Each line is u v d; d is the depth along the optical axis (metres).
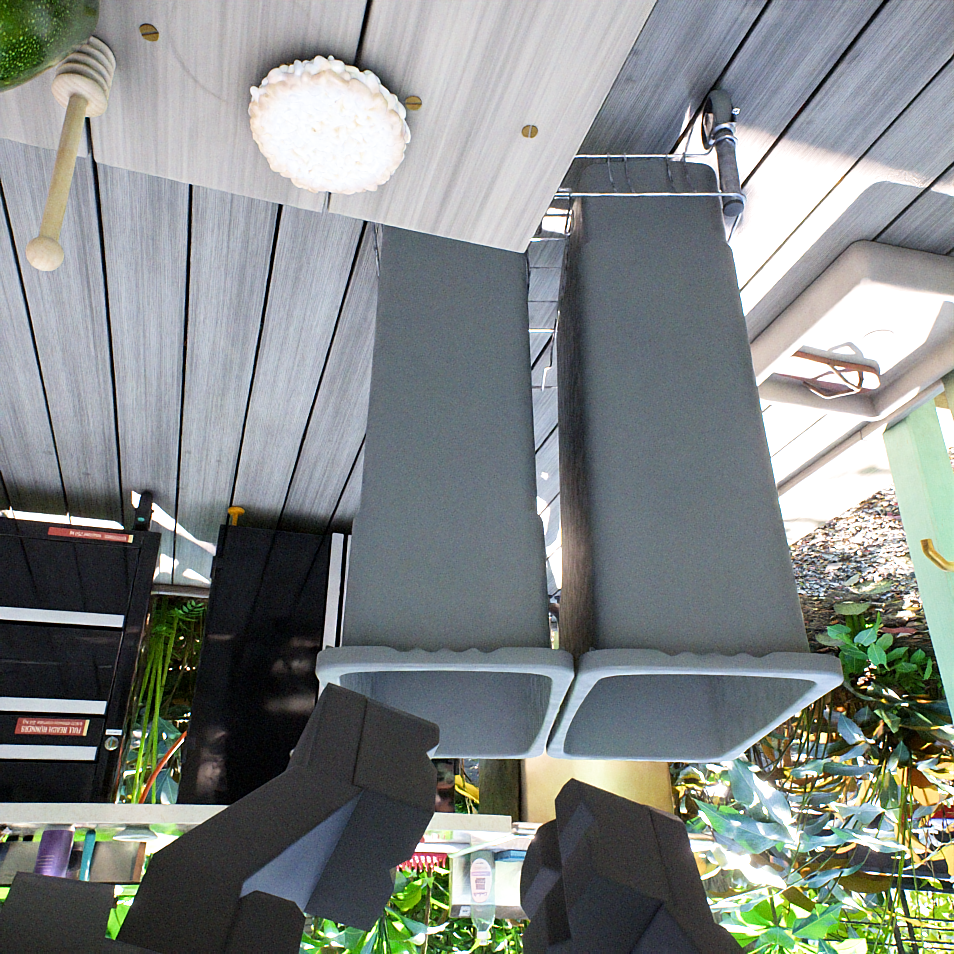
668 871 0.108
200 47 0.400
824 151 1.510
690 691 1.450
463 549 1.058
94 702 2.309
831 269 1.739
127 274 1.790
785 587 1.048
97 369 2.081
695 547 1.061
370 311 1.880
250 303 1.862
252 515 2.771
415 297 1.237
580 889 0.104
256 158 0.453
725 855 3.844
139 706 3.722
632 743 1.423
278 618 2.556
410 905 4.291
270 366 2.062
